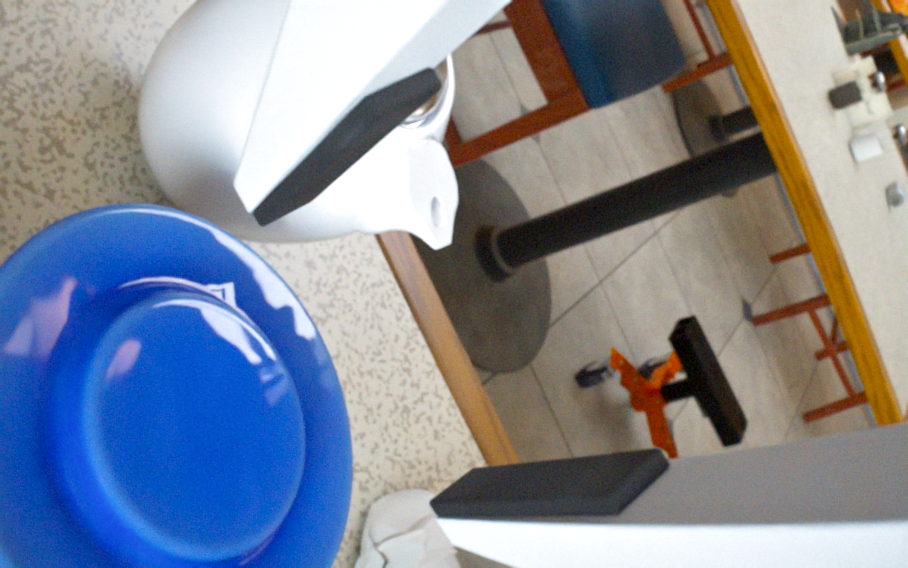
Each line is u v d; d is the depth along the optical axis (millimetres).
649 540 65
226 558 224
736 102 3539
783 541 54
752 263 3079
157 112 314
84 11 353
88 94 342
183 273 257
